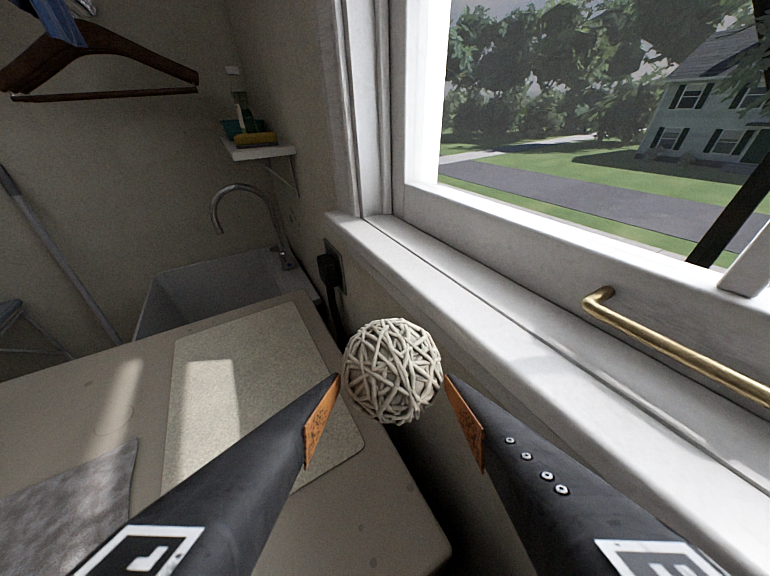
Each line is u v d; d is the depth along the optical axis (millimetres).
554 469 78
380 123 370
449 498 490
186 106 959
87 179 930
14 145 820
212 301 1302
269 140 669
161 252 1141
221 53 936
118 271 1101
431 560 325
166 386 548
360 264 477
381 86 343
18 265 952
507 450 90
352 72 329
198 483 73
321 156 522
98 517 369
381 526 353
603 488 71
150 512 64
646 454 137
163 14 834
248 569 66
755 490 124
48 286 1019
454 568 601
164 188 1042
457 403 142
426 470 558
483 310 235
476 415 118
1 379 1091
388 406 155
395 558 328
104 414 503
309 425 112
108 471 416
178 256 1179
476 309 237
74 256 1013
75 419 497
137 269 1130
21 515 376
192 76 761
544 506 67
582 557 54
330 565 325
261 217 1265
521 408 230
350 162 393
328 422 468
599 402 161
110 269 1085
